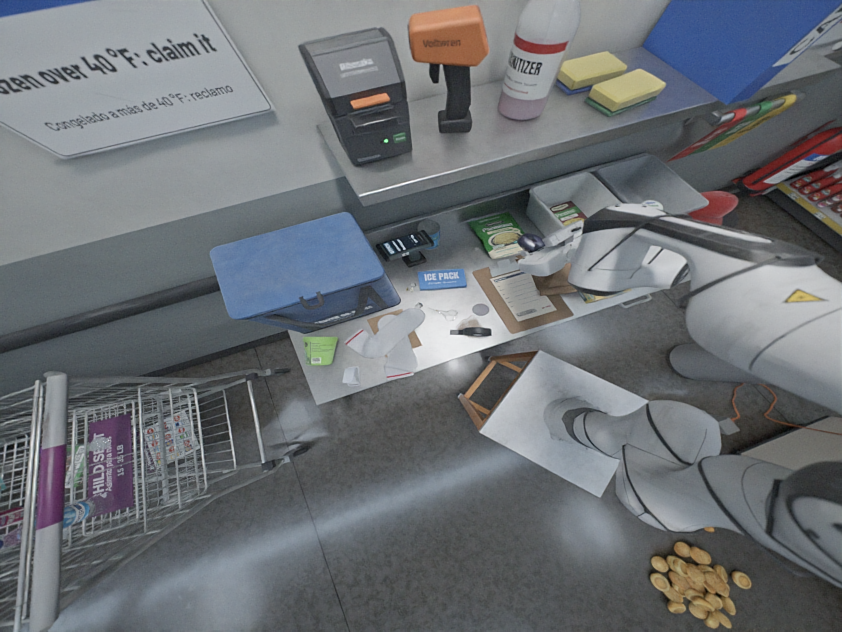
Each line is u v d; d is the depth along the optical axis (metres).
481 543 1.324
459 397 1.456
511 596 1.252
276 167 0.525
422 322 0.822
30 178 0.408
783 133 1.153
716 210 1.136
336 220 0.622
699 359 1.409
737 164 1.335
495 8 0.391
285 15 0.329
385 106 0.355
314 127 0.473
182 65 0.335
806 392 0.190
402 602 1.253
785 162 1.325
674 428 0.406
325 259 0.587
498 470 1.431
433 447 1.475
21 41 0.279
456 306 0.842
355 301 0.683
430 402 1.556
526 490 1.397
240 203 0.581
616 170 0.898
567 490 1.393
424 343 0.803
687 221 0.295
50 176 0.414
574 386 0.778
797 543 0.226
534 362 0.805
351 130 0.364
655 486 0.367
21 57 0.289
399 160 0.430
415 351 0.795
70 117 0.348
